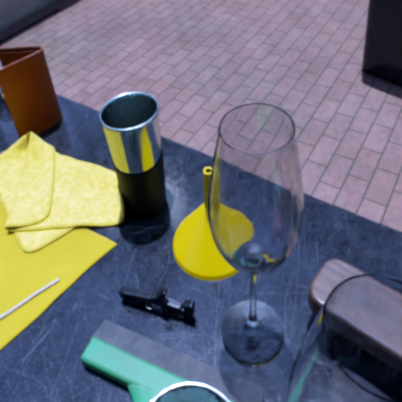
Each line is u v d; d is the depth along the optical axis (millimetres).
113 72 2712
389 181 1803
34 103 719
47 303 495
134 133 486
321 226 541
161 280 506
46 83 722
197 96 2418
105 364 423
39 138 694
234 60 2676
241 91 2412
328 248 516
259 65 2602
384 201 1726
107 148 699
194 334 453
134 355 432
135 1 3553
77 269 527
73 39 3128
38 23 3409
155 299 462
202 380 408
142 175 525
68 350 453
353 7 3070
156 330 460
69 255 545
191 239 508
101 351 433
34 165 663
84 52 2957
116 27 3209
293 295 475
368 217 1674
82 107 796
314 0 3223
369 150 1955
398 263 492
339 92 2313
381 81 2352
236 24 3050
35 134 744
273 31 2915
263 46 2773
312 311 422
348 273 427
